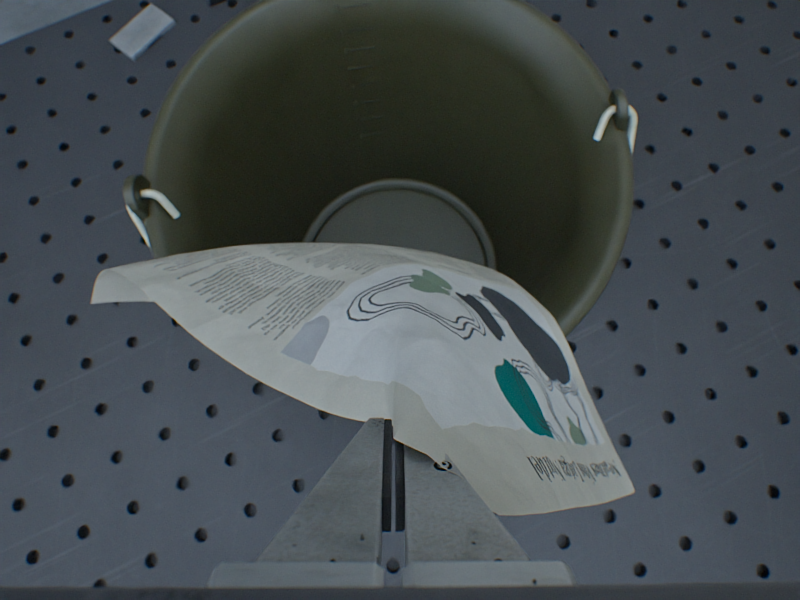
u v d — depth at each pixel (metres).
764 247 0.591
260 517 0.521
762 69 0.656
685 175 0.617
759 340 0.562
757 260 0.586
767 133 0.631
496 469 0.140
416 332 0.178
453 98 0.487
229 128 0.421
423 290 0.226
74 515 0.523
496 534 0.099
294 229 0.572
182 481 0.542
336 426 0.544
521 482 0.147
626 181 0.354
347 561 0.092
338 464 0.123
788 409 0.541
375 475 0.118
